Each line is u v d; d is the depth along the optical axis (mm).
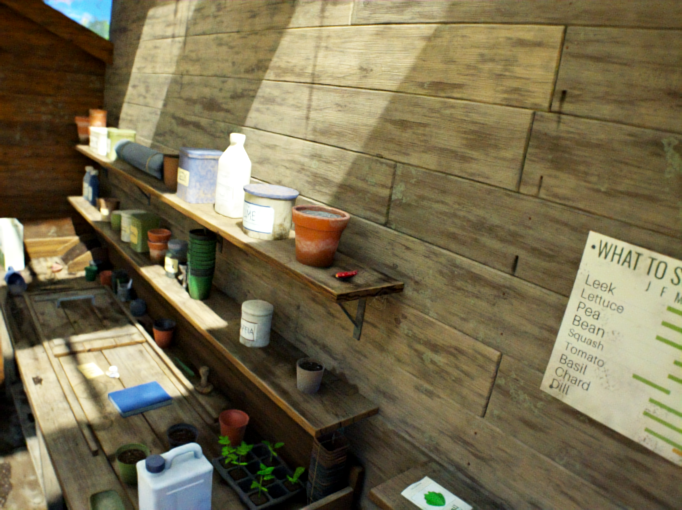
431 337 1070
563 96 804
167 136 2048
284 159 1423
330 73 1244
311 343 1396
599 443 802
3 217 2594
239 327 1502
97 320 2099
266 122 1476
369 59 1138
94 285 2500
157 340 1997
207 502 1154
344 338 1288
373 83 1135
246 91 1549
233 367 1686
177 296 1647
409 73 1053
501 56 884
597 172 774
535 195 863
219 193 1447
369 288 1041
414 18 1027
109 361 1843
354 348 1262
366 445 1256
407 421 1143
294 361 1356
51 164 2682
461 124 967
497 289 938
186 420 1591
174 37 1949
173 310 2045
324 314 1340
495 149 915
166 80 2025
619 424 767
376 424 1221
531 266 882
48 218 2766
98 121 2441
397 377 1157
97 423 1487
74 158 2758
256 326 1373
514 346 919
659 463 726
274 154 1458
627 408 756
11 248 2458
